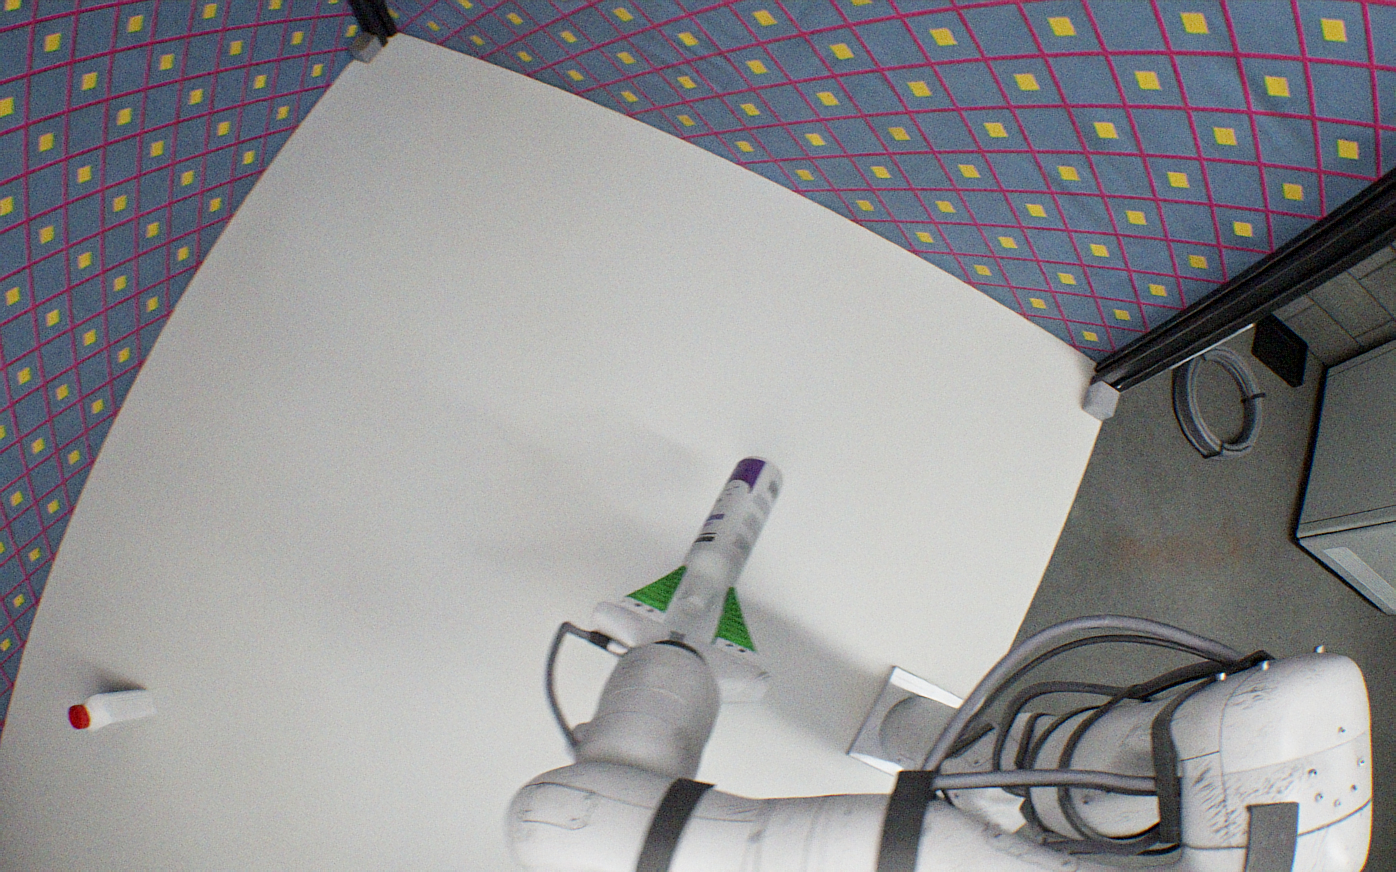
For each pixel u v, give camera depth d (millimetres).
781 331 1000
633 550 943
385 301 1004
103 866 818
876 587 936
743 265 1018
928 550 946
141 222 845
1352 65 353
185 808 852
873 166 890
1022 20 554
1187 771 236
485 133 1058
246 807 859
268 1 835
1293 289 568
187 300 1005
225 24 788
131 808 845
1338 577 1695
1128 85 545
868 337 1001
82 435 902
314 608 920
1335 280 1526
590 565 938
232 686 894
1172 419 1785
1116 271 795
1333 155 440
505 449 965
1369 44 324
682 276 1014
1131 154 619
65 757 854
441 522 946
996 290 991
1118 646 1666
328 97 1076
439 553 938
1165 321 811
